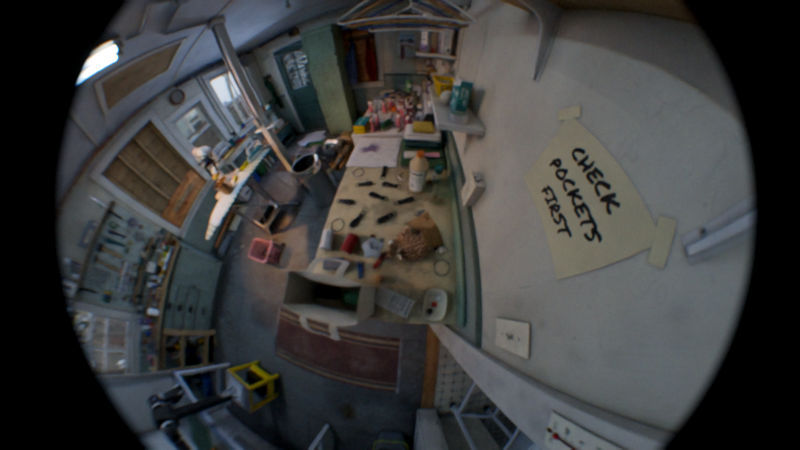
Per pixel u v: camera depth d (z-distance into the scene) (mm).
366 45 1425
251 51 931
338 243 625
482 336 294
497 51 227
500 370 160
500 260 302
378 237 644
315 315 327
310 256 1447
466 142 535
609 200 71
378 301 505
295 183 2023
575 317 88
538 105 166
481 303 347
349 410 602
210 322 668
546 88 135
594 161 87
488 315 299
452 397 708
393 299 511
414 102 1454
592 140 84
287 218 1692
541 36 79
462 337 392
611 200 69
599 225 84
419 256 544
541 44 91
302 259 1422
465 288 481
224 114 1104
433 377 847
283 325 1011
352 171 859
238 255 1351
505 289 261
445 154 897
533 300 174
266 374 580
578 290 98
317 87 1780
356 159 917
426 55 567
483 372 204
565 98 107
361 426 495
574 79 78
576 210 121
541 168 187
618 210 60
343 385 766
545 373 84
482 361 227
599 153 78
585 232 104
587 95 70
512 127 258
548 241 169
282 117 2525
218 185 729
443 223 681
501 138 309
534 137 196
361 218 692
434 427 412
